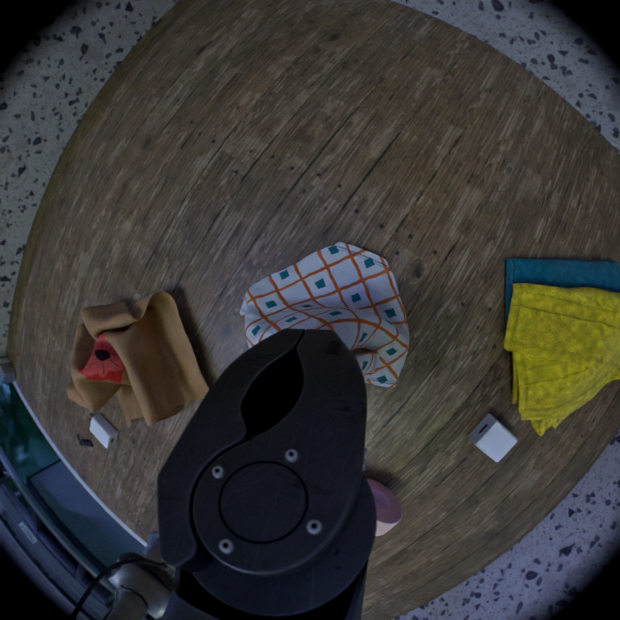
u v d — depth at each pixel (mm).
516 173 226
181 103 284
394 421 267
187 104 283
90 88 293
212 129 279
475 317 247
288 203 270
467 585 250
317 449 74
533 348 203
